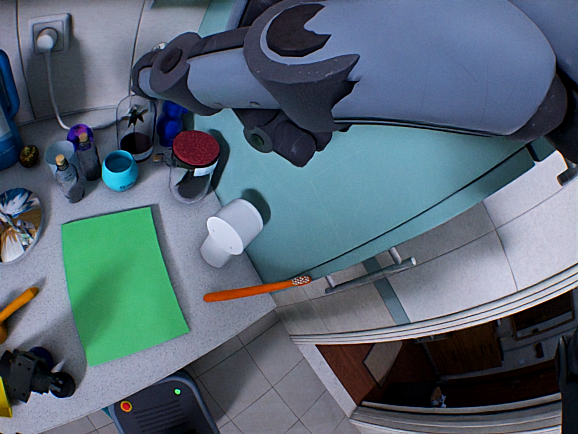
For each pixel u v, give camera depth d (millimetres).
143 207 326
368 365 1429
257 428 816
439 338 1666
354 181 207
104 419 451
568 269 222
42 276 170
